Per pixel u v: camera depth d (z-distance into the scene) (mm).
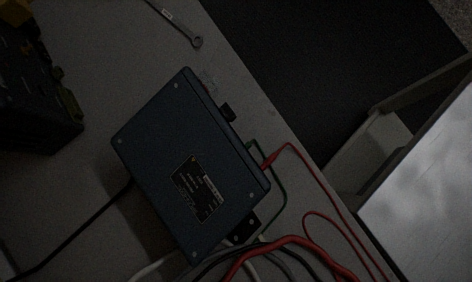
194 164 449
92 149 567
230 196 445
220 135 453
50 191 561
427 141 596
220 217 442
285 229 549
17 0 477
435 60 1383
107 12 590
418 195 587
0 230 556
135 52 582
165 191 447
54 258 550
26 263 550
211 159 450
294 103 1375
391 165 626
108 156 565
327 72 1386
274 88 1383
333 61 1390
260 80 1387
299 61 1392
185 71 462
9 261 625
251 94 572
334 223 545
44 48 568
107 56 582
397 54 1388
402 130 1208
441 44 1390
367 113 1342
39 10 593
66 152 567
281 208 547
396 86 1375
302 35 1403
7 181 564
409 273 574
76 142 568
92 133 569
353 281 524
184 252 439
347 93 1376
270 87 1383
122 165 563
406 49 1390
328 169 1210
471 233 579
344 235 543
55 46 586
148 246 550
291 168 558
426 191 587
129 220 554
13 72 435
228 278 504
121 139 454
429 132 597
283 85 1383
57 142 534
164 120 456
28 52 511
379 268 537
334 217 549
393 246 579
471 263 574
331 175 1196
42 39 587
